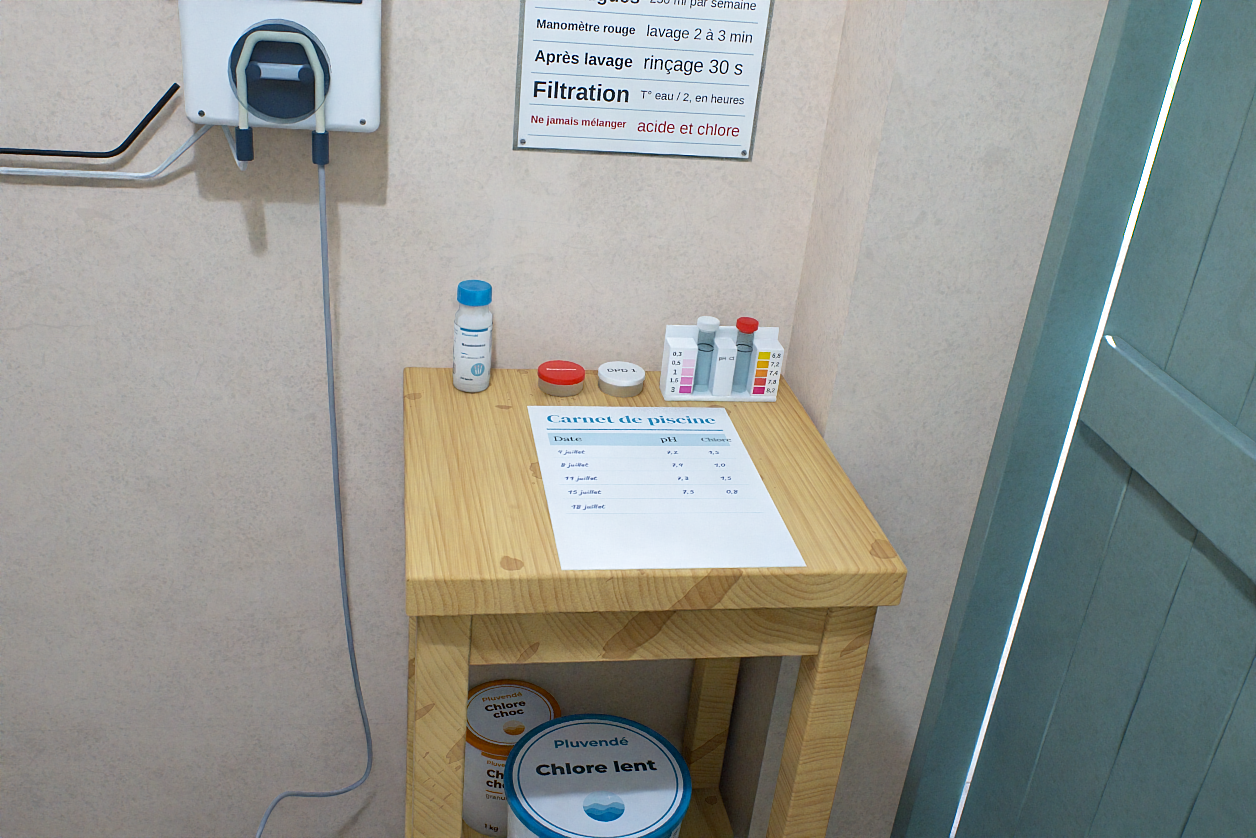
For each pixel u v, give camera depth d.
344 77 1.089
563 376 1.282
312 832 1.604
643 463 1.170
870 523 1.111
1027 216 1.190
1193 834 1.075
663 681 1.582
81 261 1.211
